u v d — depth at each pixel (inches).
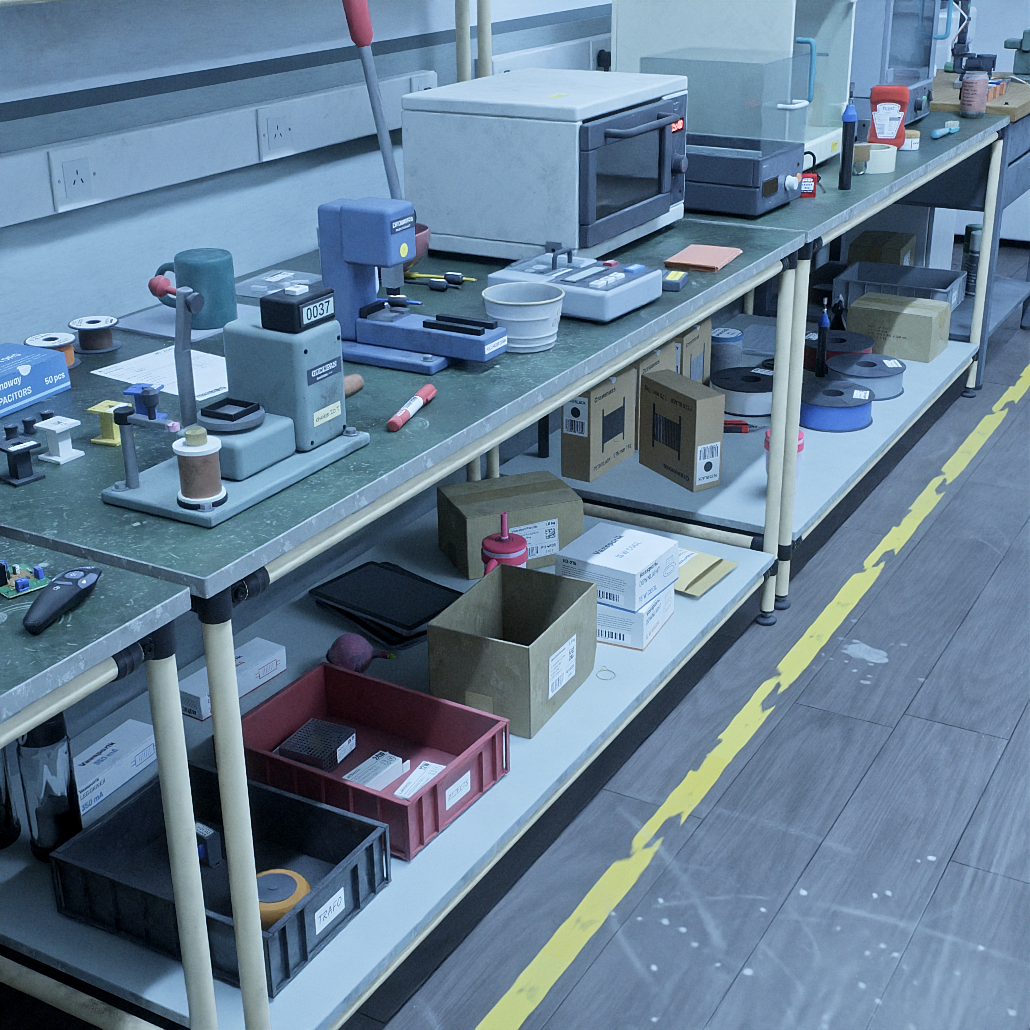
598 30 136.41
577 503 111.51
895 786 95.99
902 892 86.00
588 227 93.56
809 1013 76.96
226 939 69.52
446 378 76.10
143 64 87.84
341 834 77.05
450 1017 77.00
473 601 95.37
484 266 98.05
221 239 96.69
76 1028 76.62
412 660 99.23
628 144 103.92
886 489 142.36
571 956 81.18
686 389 124.91
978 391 168.93
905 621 117.17
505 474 130.05
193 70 91.58
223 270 83.50
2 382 70.99
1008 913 84.16
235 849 60.29
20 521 59.65
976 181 162.20
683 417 124.50
